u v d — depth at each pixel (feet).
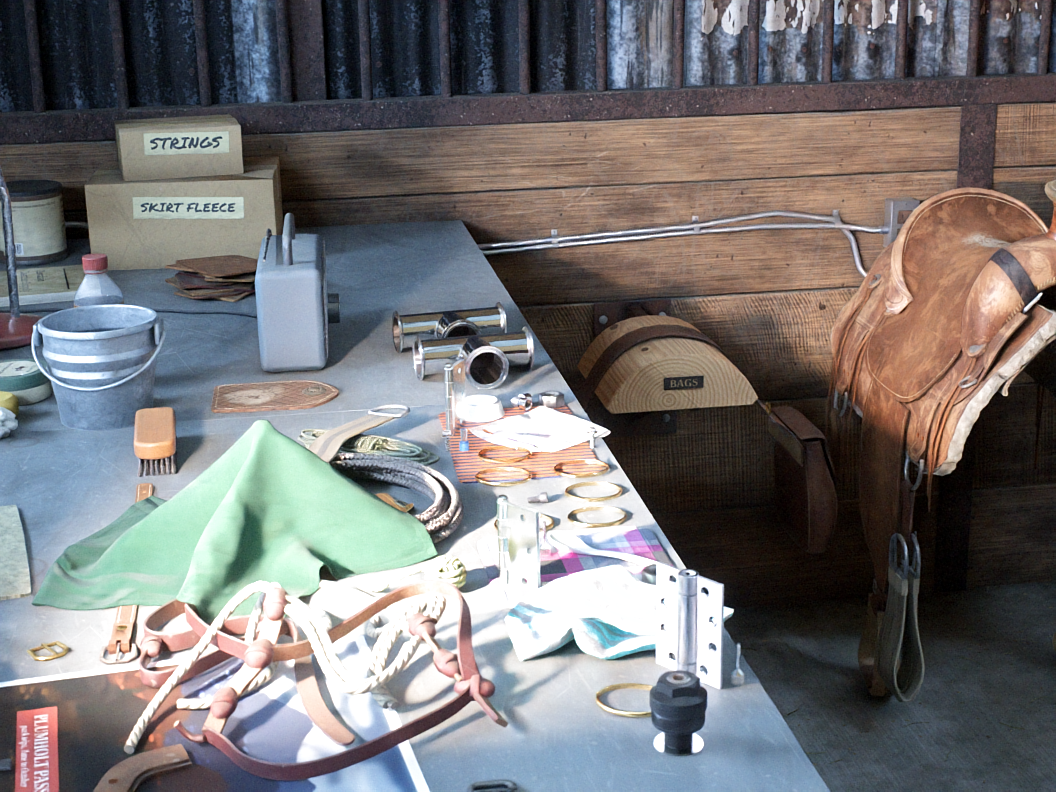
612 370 11.013
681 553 12.786
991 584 13.298
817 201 12.151
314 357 8.145
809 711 11.421
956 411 10.165
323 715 4.812
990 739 11.017
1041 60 12.180
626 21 11.799
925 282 11.168
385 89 11.677
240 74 11.507
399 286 9.853
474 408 7.419
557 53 11.781
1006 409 12.873
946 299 10.832
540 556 5.961
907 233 11.313
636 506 6.430
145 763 4.573
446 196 11.709
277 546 5.839
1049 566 13.335
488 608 5.573
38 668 5.209
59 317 7.589
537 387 7.910
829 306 12.399
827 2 11.805
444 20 11.405
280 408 7.640
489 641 5.336
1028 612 12.852
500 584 5.727
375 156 11.558
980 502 13.072
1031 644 12.331
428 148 11.602
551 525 6.223
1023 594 13.166
